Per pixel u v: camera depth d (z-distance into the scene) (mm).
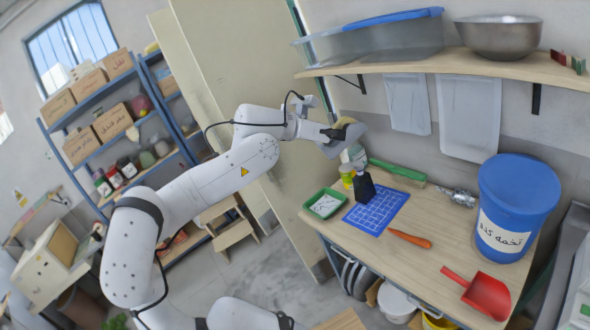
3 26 707
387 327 1124
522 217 363
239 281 1795
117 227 275
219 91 851
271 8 822
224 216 2450
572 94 292
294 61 950
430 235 687
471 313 430
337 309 1343
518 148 502
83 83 1323
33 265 1049
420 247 668
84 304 1531
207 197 420
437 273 571
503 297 406
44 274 1125
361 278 1107
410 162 924
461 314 443
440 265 587
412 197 854
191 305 1696
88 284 1926
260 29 836
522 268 439
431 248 647
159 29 1199
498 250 472
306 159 1143
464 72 368
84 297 1585
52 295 1182
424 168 876
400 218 797
